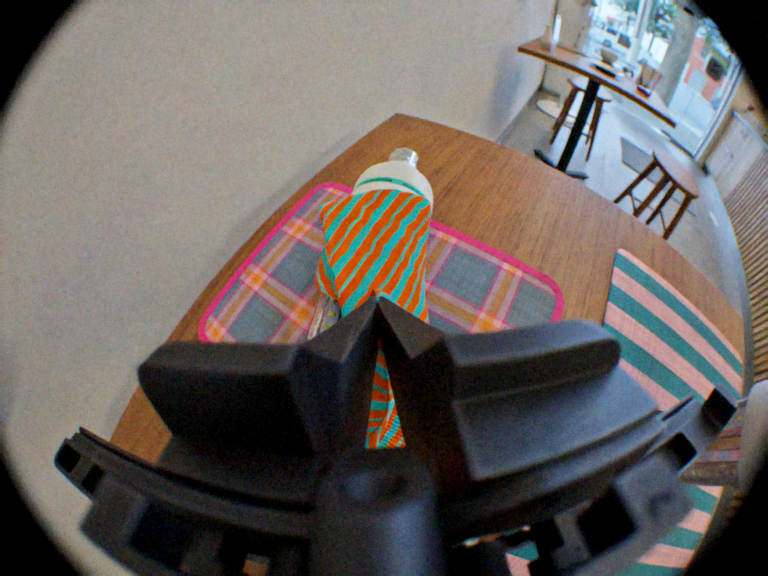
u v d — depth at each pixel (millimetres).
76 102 68
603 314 167
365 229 144
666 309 155
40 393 95
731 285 702
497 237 209
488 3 412
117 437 147
